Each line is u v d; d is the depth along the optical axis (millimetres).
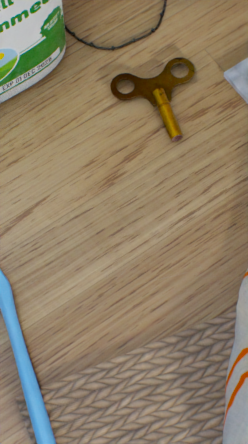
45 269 555
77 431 515
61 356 535
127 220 567
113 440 513
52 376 530
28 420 518
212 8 626
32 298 549
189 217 567
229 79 600
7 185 577
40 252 560
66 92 602
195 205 570
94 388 524
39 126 593
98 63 610
